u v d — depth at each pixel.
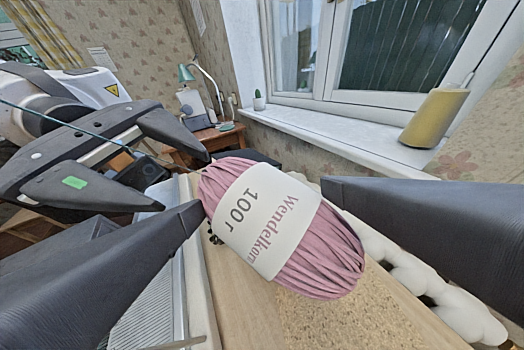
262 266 0.077
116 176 0.176
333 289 0.070
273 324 0.213
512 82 0.151
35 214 0.940
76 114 0.123
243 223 0.079
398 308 0.204
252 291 0.252
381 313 0.203
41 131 0.108
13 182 0.084
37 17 0.937
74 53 1.093
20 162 0.091
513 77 0.149
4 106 0.102
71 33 1.079
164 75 1.553
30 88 0.111
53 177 0.092
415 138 0.322
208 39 1.024
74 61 1.109
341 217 0.089
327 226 0.079
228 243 0.091
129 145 0.148
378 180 0.062
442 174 0.249
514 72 0.147
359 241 0.084
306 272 0.070
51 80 0.118
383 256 0.321
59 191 0.088
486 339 0.195
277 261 0.071
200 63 1.588
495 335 0.189
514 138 0.166
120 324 0.192
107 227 0.437
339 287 0.070
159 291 0.222
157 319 0.193
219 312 0.233
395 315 0.198
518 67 0.143
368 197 0.056
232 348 0.197
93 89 0.150
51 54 1.018
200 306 0.206
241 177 0.089
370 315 0.203
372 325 0.194
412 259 0.291
